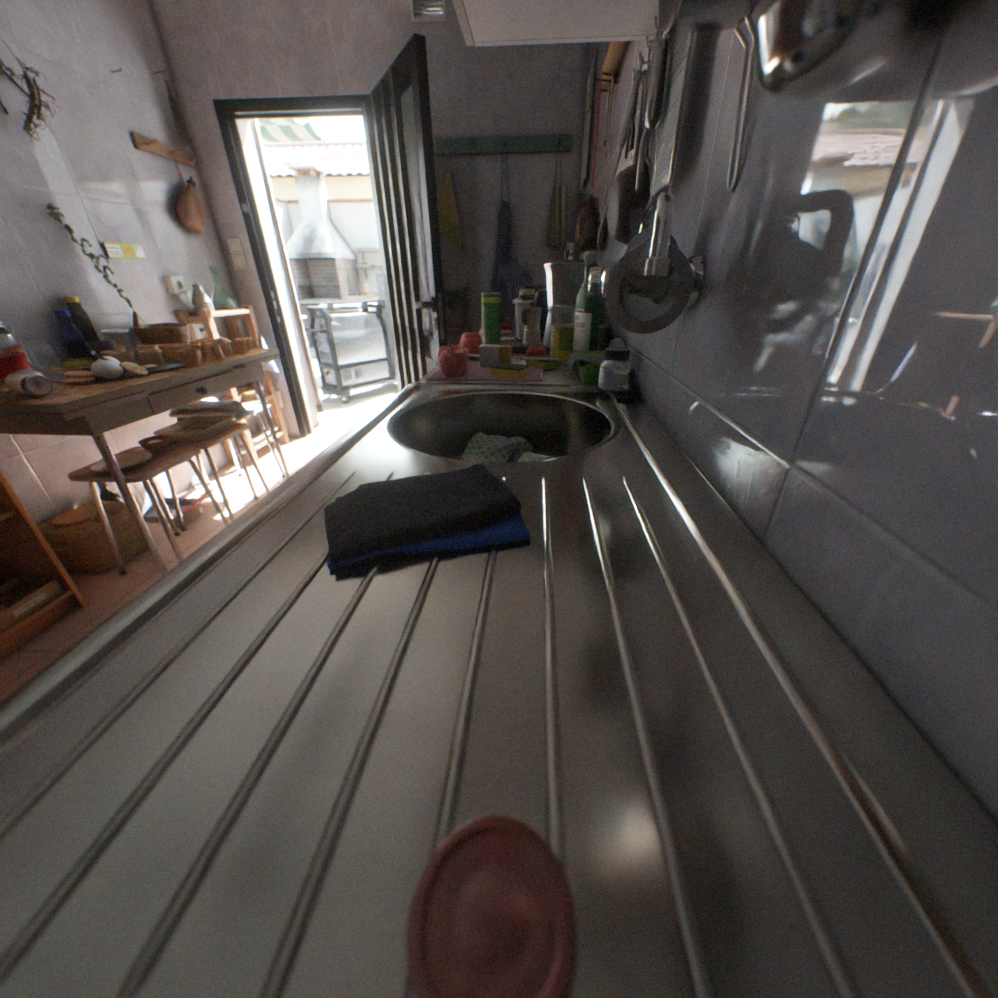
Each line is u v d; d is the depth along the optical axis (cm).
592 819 17.7
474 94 205.8
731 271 42.4
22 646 129.1
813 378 29.3
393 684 23.5
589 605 29.4
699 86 52.8
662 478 47.6
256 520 39.0
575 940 13.7
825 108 28.9
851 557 25.3
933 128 20.8
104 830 17.2
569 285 121.0
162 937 14.4
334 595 30.4
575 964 13.8
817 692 22.3
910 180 22.0
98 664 24.9
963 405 19.0
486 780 19.1
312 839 17.1
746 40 37.9
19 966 13.9
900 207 22.6
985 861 15.8
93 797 18.5
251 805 18.2
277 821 17.6
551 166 217.3
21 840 17.1
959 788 18.0
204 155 225.7
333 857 16.5
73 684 23.6
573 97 203.7
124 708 22.2
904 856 16.1
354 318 373.3
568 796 18.5
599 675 24.2
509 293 235.3
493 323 136.5
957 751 18.8
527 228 231.2
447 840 16.1
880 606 23.1
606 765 19.7
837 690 22.4
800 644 25.2
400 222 197.8
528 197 224.4
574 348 108.9
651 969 13.8
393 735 21.0
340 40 199.9
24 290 153.1
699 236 51.3
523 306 147.9
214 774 19.3
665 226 38.6
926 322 20.9
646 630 27.3
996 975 13.2
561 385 88.5
